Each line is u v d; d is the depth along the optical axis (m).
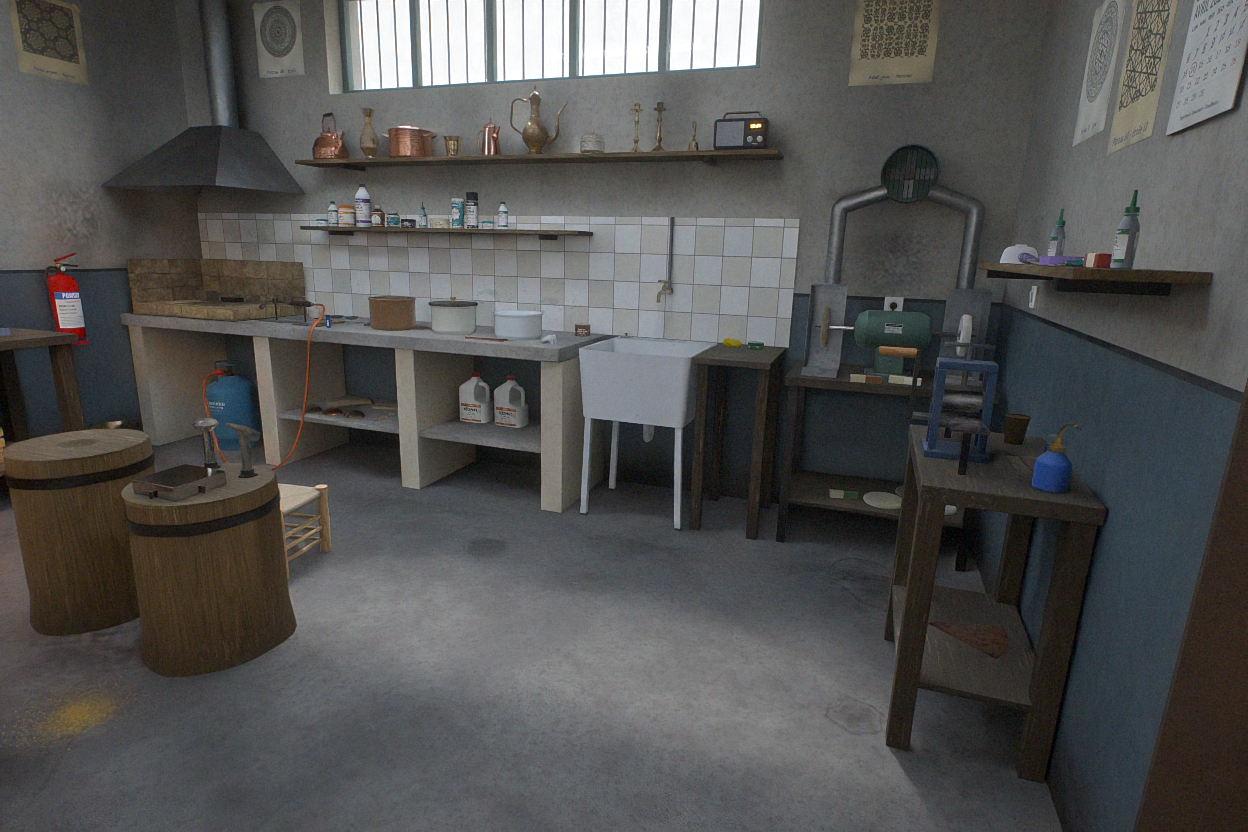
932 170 3.081
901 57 3.095
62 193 3.917
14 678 2.101
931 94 3.088
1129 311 1.596
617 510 3.597
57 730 1.886
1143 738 1.281
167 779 1.727
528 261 3.934
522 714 2.007
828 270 3.263
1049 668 1.720
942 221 3.184
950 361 1.906
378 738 1.893
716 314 3.629
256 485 2.212
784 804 1.704
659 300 3.507
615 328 3.841
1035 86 2.950
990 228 3.124
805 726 1.988
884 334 2.980
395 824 1.613
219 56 4.149
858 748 1.904
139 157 4.301
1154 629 1.289
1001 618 2.183
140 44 4.231
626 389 3.261
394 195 4.155
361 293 4.381
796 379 3.040
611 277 3.784
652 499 3.770
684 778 1.780
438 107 3.929
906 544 2.344
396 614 2.530
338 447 4.566
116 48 4.103
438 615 2.531
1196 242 1.296
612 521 3.450
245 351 4.846
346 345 4.527
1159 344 1.411
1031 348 2.509
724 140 3.300
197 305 4.225
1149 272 1.243
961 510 3.112
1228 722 1.166
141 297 4.276
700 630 2.479
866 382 2.954
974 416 1.887
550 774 1.781
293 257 4.505
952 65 3.037
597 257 3.786
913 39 3.064
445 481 3.966
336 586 2.723
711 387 3.738
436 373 3.856
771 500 3.761
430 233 4.113
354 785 1.726
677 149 3.524
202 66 4.436
